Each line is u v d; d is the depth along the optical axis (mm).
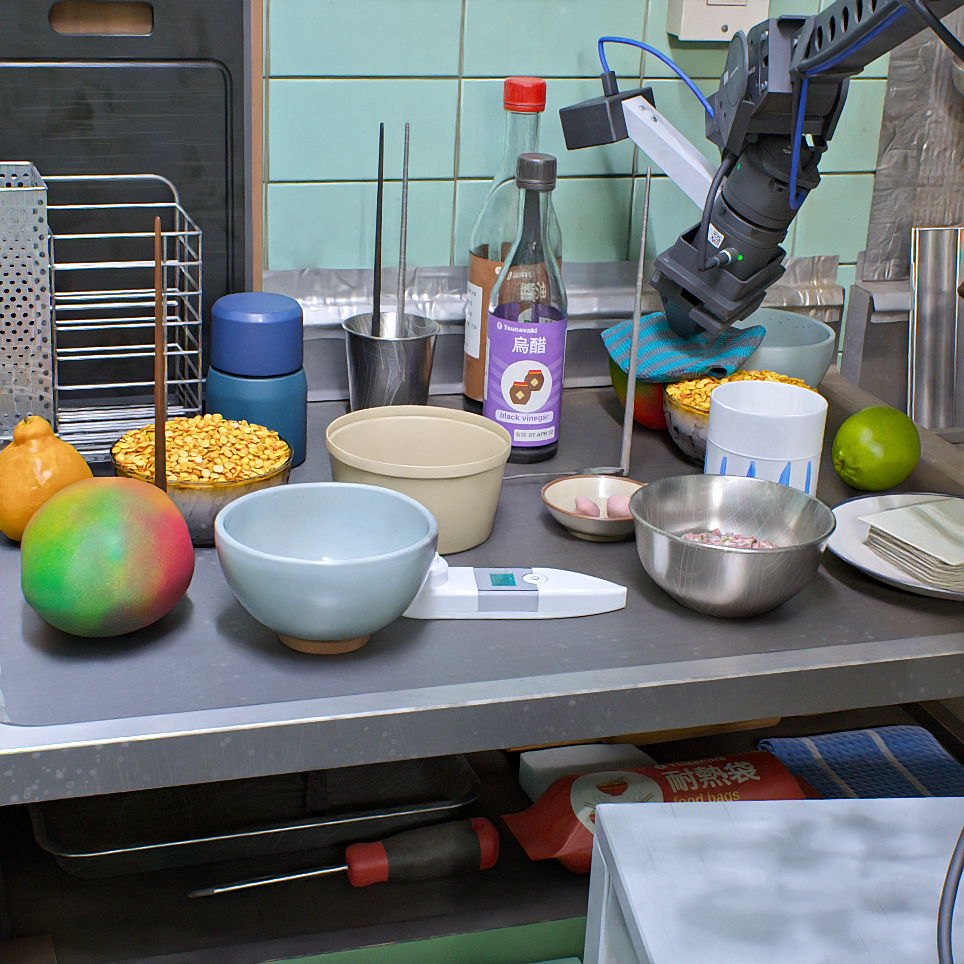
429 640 1117
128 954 1140
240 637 1108
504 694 1048
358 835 1264
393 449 1318
